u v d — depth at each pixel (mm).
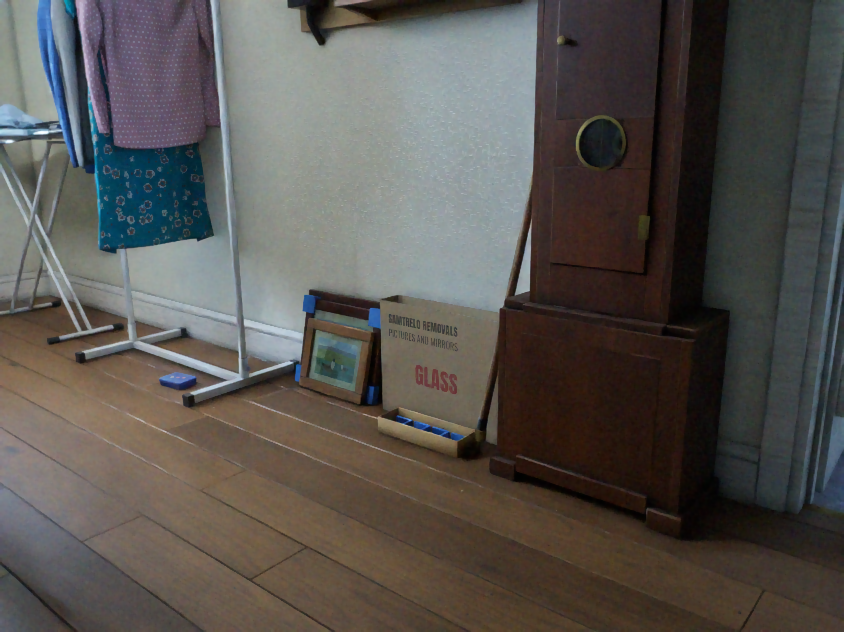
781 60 1482
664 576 1430
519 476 1831
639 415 1570
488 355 1981
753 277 1604
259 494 1772
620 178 1514
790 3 1451
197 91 2595
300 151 2468
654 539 1559
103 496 1772
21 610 1352
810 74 1442
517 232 1975
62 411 2314
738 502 1707
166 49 2510
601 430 1639
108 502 1743
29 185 3819
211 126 2677
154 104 2495
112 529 1623
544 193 1645
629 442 1599
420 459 1949
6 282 3793
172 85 2524
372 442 2059
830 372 1619
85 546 1558
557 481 1730
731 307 1648
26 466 1936
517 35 1854
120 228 2537
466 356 2032
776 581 1411
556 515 1660
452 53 1993
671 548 1525
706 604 1345
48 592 1403
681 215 1483
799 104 1477
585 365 1631
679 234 1491
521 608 1341
